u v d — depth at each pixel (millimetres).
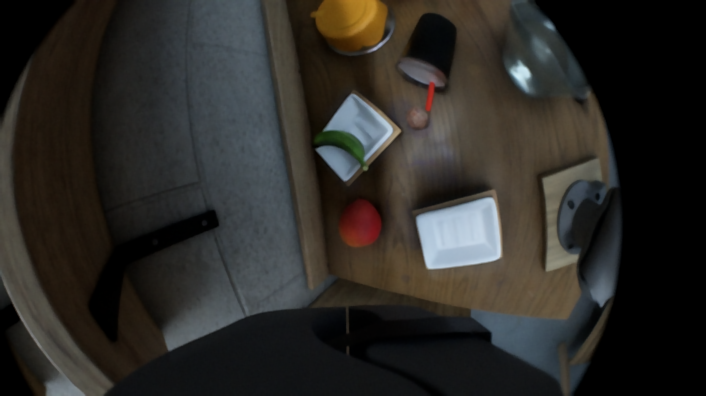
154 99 152
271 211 318
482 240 185
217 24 173
